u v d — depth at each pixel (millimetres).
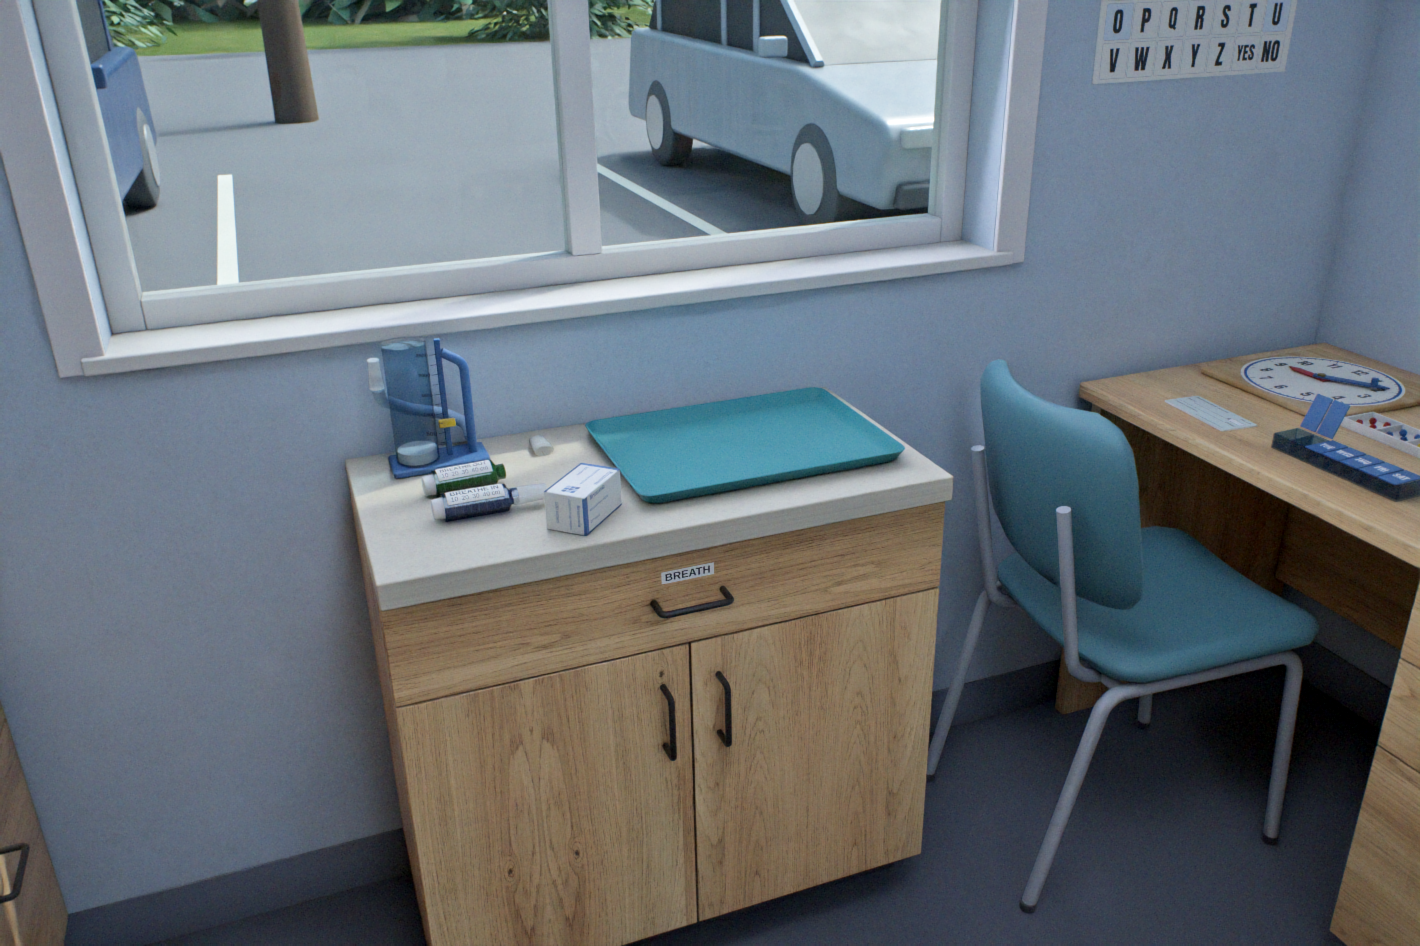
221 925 1969
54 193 1475
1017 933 1926
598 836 1685
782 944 1911
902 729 1830
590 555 1488
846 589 1682
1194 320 2266
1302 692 2533
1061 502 1775
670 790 1703
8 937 1548
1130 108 2029
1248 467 1829
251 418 1678
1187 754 2344
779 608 1650
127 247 1628
